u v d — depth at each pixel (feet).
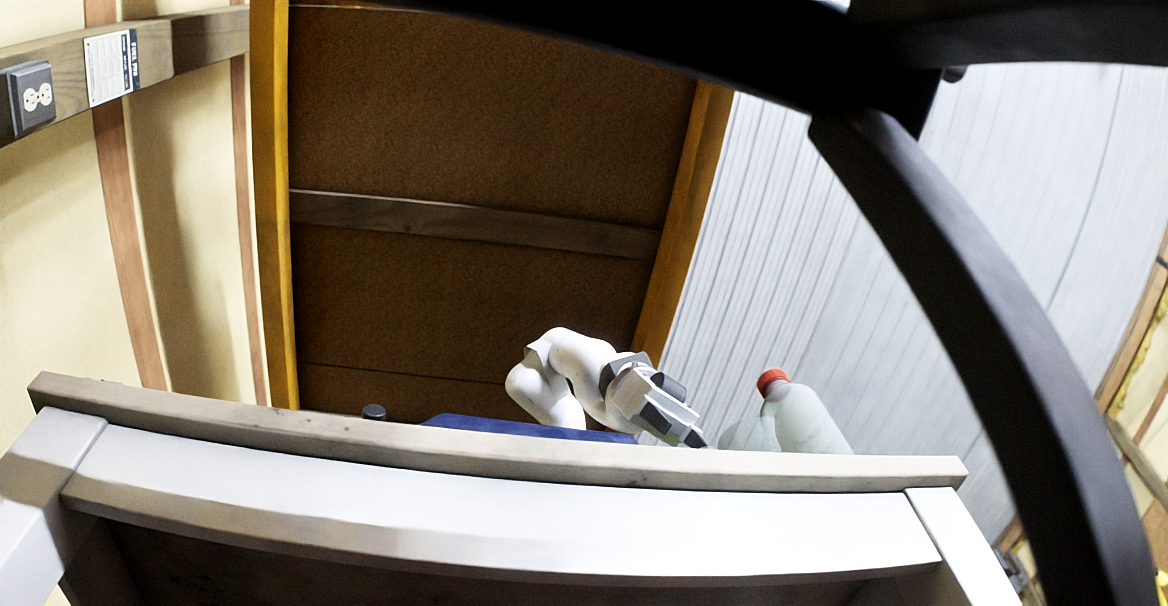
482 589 2.065
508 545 1.531
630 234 4.877
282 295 5.037
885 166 0.750
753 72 0.930
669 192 4.728
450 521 1.589
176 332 5.768
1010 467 0.466
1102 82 10.197
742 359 17.080
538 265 5.151
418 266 5.226
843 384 17.644
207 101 5.775
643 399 2.308
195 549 2.078
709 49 0.919
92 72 3.080
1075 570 0.337
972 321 0.561
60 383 1.765
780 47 0.901
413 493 1.668
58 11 3.159
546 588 2.045
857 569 1.461
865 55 0.885
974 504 18.400
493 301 5.359
